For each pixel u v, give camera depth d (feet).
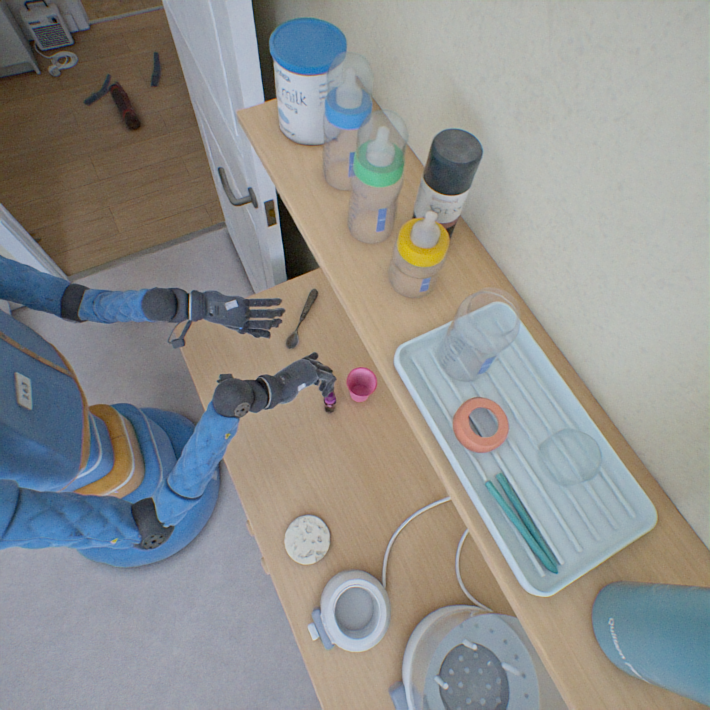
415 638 2.798
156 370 6.636
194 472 2.709
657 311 1.431
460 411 1.690
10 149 8.173
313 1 2.690
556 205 1.631
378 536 3.245
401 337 1.904
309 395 3.643
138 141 8.425
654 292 1.414
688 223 1.239
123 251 7.433
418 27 1.927
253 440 3.473
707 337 1.319
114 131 8.493
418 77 2.063
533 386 1.833
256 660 5.273
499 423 1.676
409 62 2.079
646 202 1.322
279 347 3.797
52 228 7.541
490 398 1.802
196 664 5.229
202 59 3.631
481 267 2.071
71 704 5.035
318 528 3.197
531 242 1.825
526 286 1.963
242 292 7.240
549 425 1.749
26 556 5.582
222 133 4.101
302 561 3.105
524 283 1.967
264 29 3.629
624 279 1.494
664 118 1.191
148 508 2.772
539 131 1.568
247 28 2.439
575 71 1.361
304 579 3.108
